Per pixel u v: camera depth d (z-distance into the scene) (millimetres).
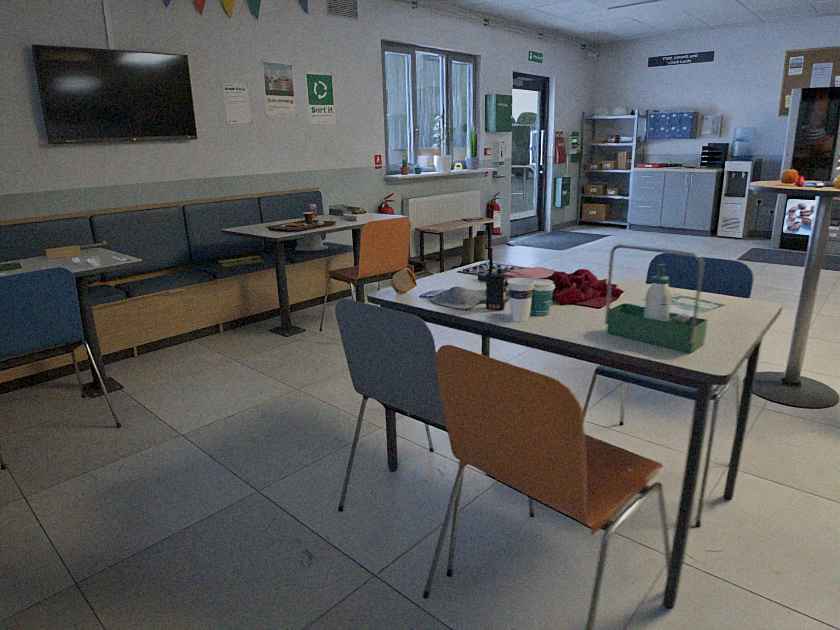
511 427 1196
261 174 4400
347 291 4786
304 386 3014
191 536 1840
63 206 3397
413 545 1779
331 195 4960
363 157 5153
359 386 1804
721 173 7113
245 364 3344
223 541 1815
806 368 3023
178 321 3659
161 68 3599
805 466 2110
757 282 4893
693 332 1320
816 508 1862
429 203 5794
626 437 2387
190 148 3933
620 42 7818
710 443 1793
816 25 6213
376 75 5082
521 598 1549
